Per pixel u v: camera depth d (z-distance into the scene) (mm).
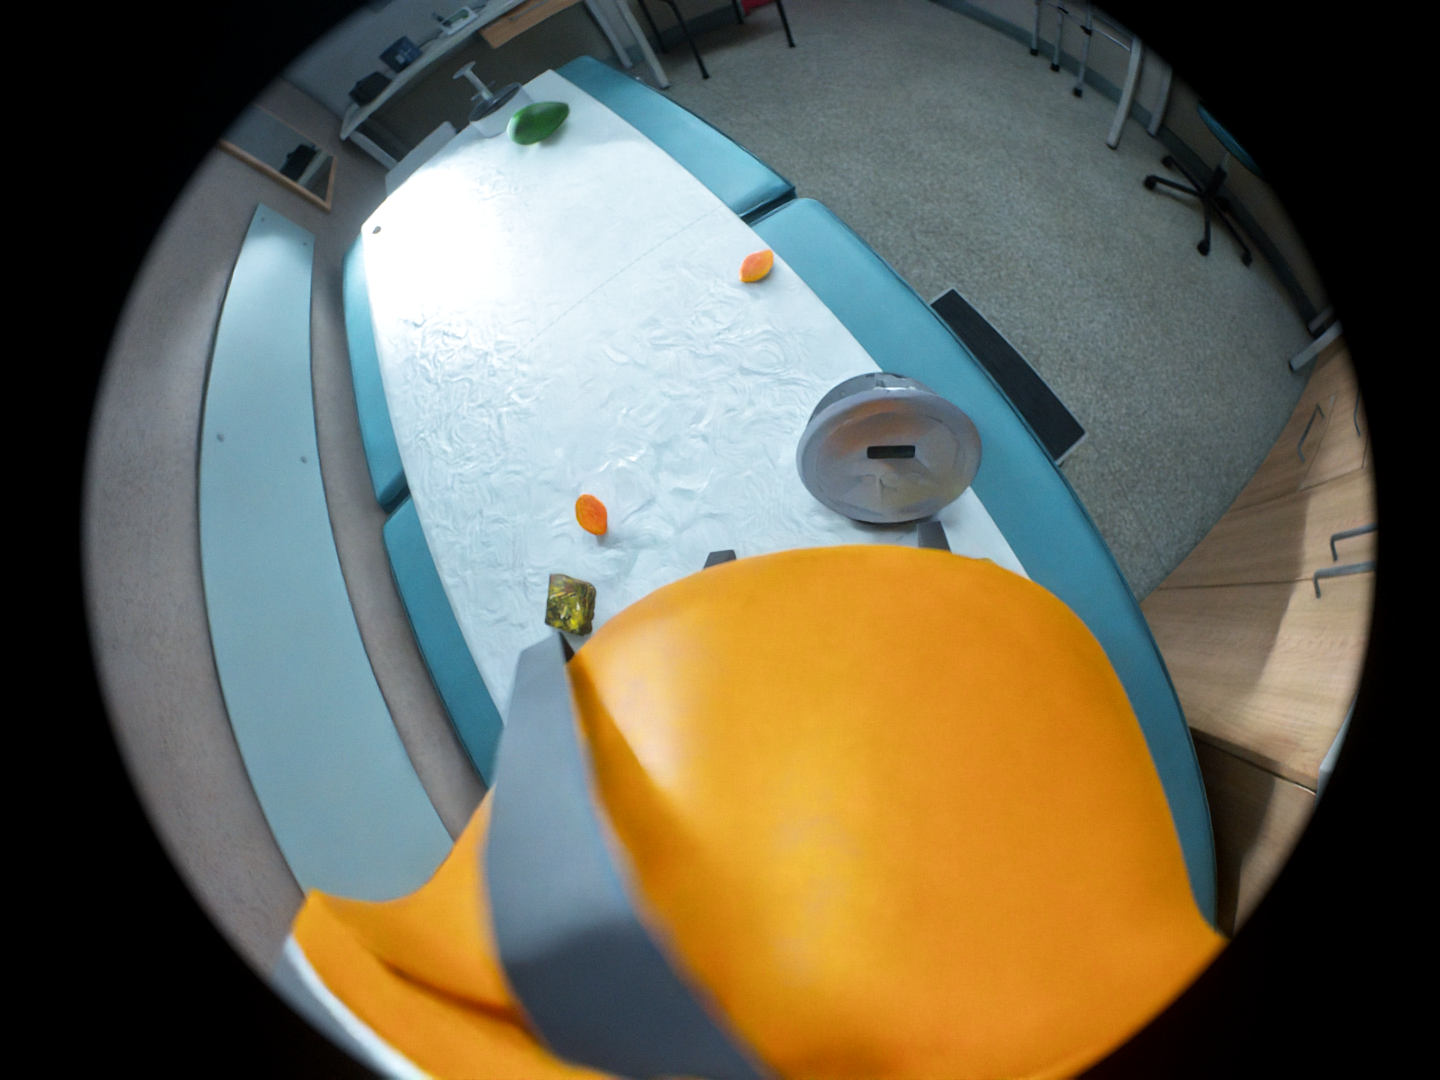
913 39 1186
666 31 1380
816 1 1335
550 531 470
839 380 415
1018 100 1060
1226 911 241
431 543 511
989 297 1051
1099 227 975
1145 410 921
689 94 1379
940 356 395
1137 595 893
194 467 307
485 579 485
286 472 446
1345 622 181
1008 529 367
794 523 412
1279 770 185
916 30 1188
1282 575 388
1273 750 208
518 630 468
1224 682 373
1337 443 350
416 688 504
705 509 432
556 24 1125
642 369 464
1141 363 929
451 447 518
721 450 435
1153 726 309
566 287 503
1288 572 375
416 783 409
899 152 1150
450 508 508
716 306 452
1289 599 337
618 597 444
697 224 471
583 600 433
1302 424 571
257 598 339
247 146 390
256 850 198
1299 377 720
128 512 193
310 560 433
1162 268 912
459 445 515
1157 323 917
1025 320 1023
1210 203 756
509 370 508
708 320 453
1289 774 165
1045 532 359
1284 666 273
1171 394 899
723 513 428
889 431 307
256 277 462
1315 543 330
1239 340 821
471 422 514
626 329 475
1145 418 920
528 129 520
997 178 1066
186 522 279
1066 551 352
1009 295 1038
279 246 534
